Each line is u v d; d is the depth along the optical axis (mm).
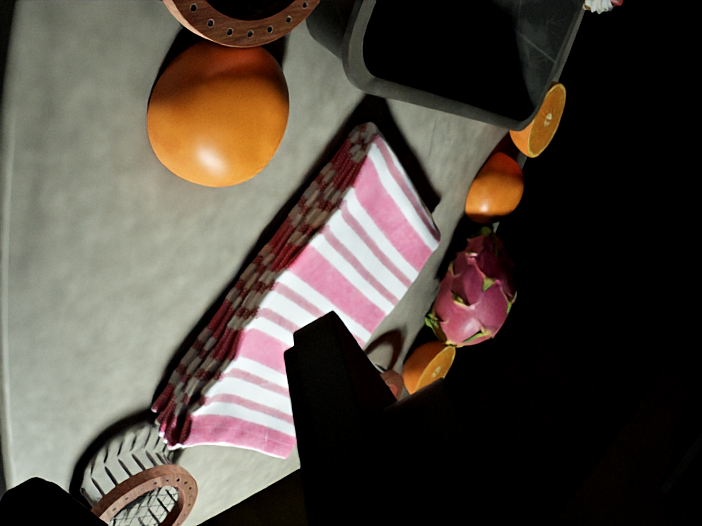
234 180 257
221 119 230
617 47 1253
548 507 1563
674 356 1249
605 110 1304
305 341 60
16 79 184
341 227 372
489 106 373
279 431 436
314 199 338
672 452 1306
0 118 191
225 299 336
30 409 265
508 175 508
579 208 1391
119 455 337
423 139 413
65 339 262
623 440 1393
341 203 331
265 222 331
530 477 1591
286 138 308
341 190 336
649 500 1358
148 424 344
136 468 356
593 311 1407
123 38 208
